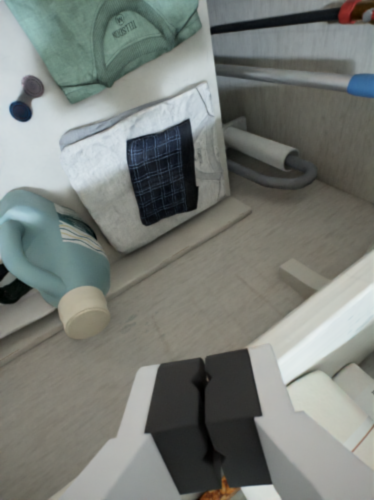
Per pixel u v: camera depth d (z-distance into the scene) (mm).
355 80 354
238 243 610
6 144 399
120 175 481
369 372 375
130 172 471
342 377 281
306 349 147
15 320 512
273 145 670
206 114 512
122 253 576
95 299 335
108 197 493
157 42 426
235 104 837
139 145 445
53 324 536
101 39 384
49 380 474
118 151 452
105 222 519
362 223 571
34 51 360
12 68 358
